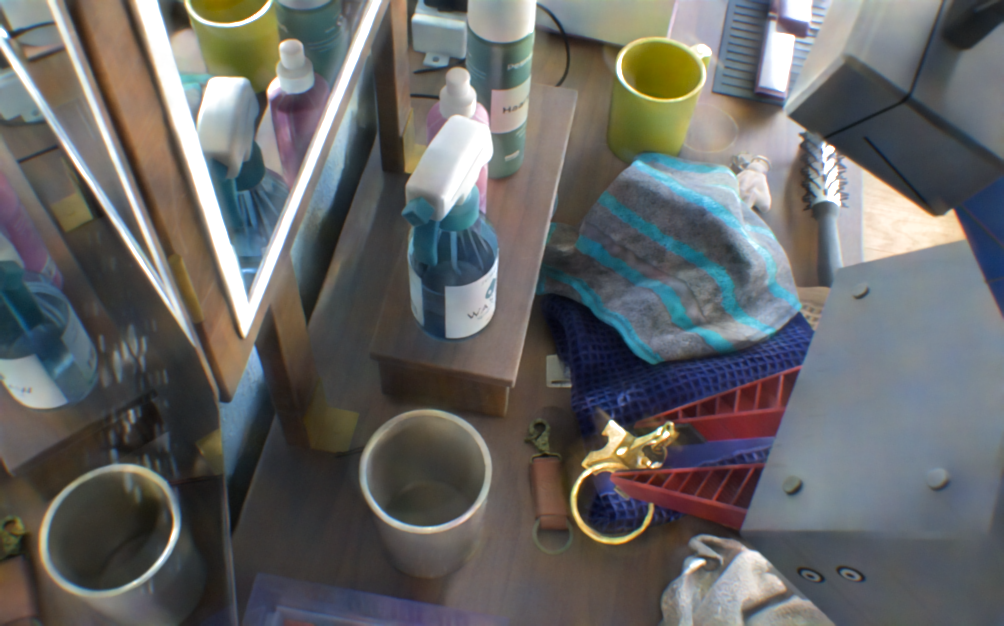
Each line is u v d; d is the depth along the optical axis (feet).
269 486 2.481
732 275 2.619
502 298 2.542
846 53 0.649
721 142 3.176
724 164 3.125
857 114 0.676
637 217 2.699
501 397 2.519
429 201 1.949
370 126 3.399
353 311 2.774
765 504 0.992
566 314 2.661
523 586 2.369
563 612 2.339
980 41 0.697
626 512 2.381
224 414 2.457
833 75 0.661
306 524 2.432
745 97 3.278
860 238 2.985
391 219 2.955
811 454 0.994
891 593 0.940
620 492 1.440
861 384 1.010
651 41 2.986
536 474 2.483
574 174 3.078
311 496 2.472
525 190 2.739
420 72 3.285
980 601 0.875
